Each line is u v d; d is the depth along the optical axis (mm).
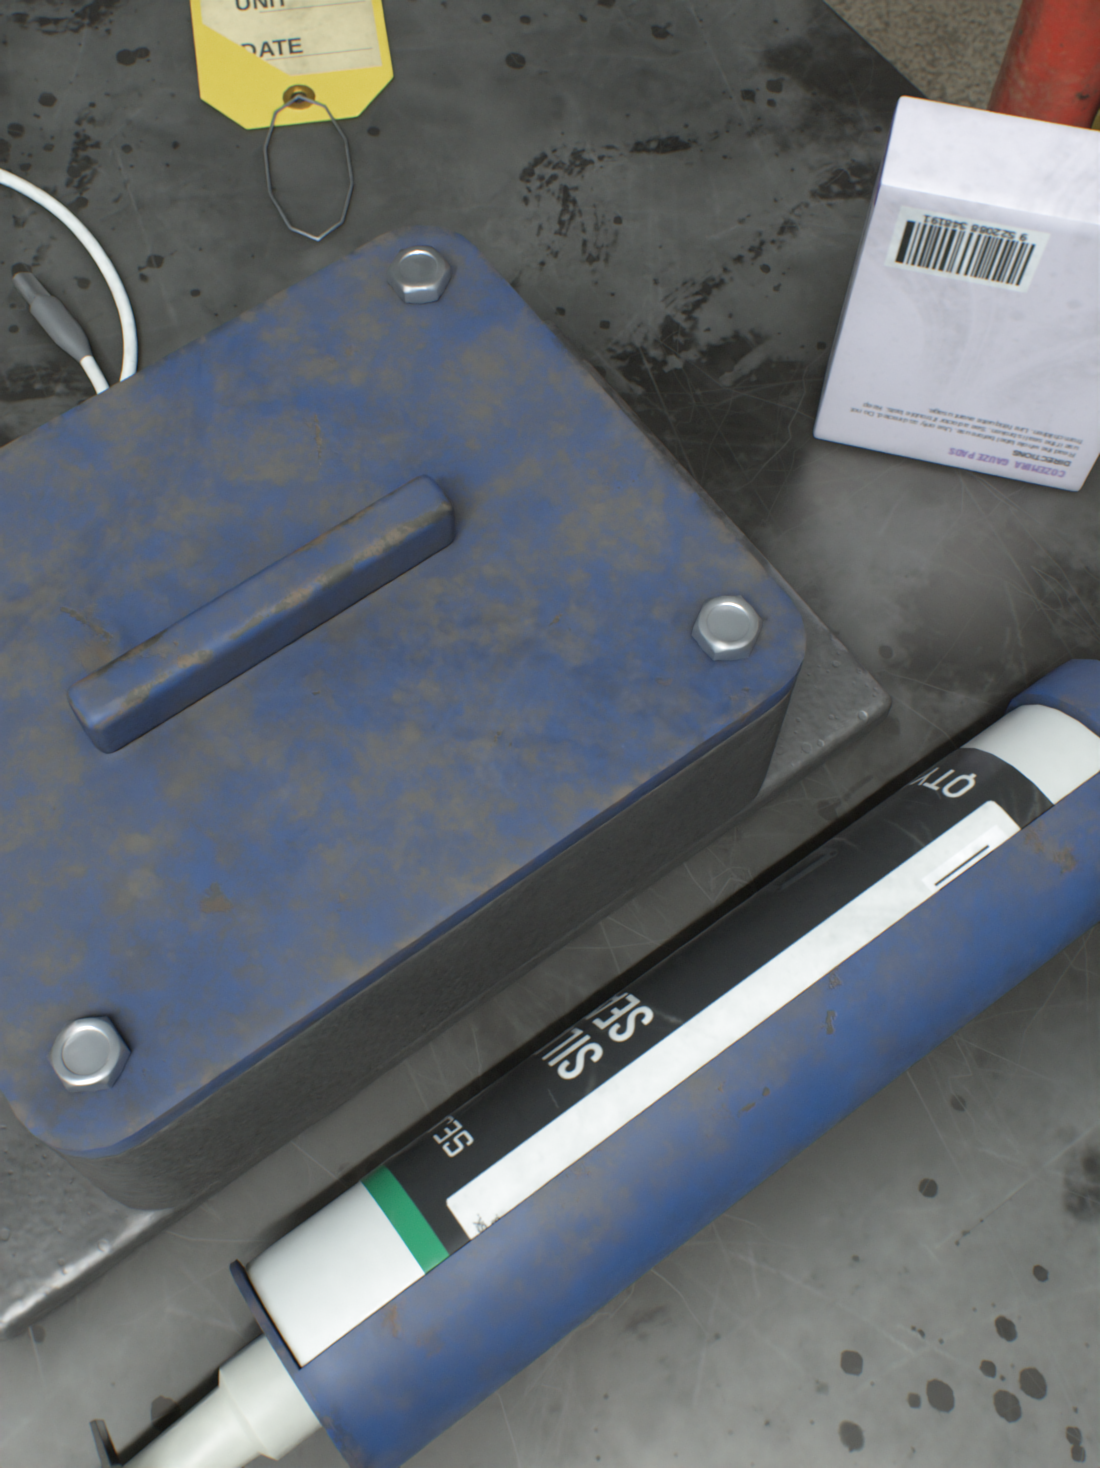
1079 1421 377
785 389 489
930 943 368
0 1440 375
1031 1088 407
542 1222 344
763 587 373
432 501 363
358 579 361
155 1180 358
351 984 336
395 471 385
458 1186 348
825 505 473
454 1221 344
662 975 375
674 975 373
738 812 422
